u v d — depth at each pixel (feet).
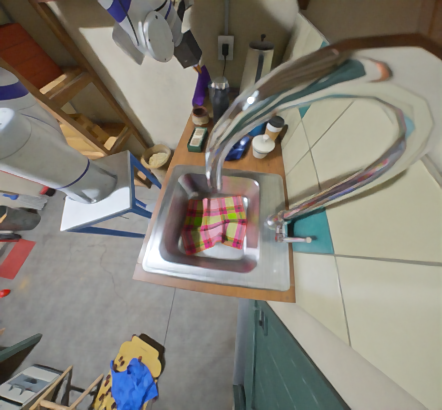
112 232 1.978
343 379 0.525
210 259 1.424
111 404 2.393
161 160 4.087
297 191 1.138
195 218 1.685
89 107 3.016
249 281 1.005
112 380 2.524
